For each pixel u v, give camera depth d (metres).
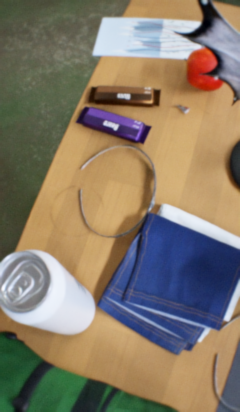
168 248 0.455
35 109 1.537
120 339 0.437
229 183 0.502
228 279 0.434
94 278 0.469
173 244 0.455
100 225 0.496
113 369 0.423
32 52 1.683
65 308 0.324
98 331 0.443
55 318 0.319
